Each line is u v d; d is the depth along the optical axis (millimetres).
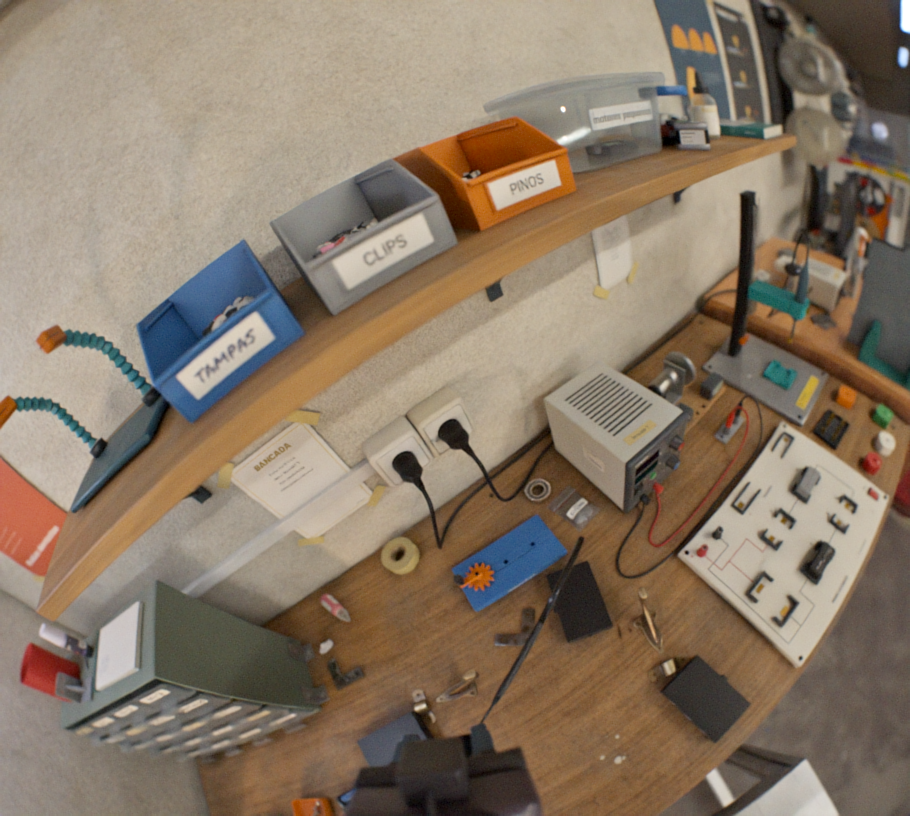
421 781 110
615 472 496
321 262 191
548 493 620
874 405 409
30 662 207
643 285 664
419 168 240
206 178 261
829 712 496
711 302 748
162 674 269
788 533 381
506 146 266
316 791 366
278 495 508
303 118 273
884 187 527
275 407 184
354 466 553
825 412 469
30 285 197
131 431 235
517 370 616
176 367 176
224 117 232
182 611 376
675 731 296
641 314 709
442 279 192
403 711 447
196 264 306
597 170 283
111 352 216
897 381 357
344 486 547
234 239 314
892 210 552
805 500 388
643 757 290
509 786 112
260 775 397
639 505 547
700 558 431
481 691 438
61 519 324
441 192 241
